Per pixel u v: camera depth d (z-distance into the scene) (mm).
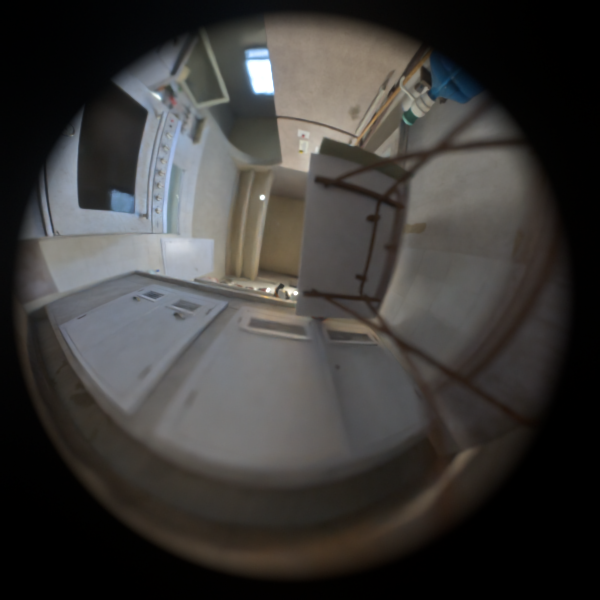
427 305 345
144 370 161
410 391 266
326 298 469
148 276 649
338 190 371
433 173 223
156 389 154
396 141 346
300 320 632
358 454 124
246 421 176
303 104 249
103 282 328
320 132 454
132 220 272
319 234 459
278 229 3694
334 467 113
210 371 258
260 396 241
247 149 2302
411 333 402
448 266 255
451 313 234
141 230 347
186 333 342
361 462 113
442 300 278
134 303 335
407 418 179
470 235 154
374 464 103
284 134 515
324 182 349
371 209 396
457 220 191
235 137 2002
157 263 887
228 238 2387
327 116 309
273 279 3378
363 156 265
